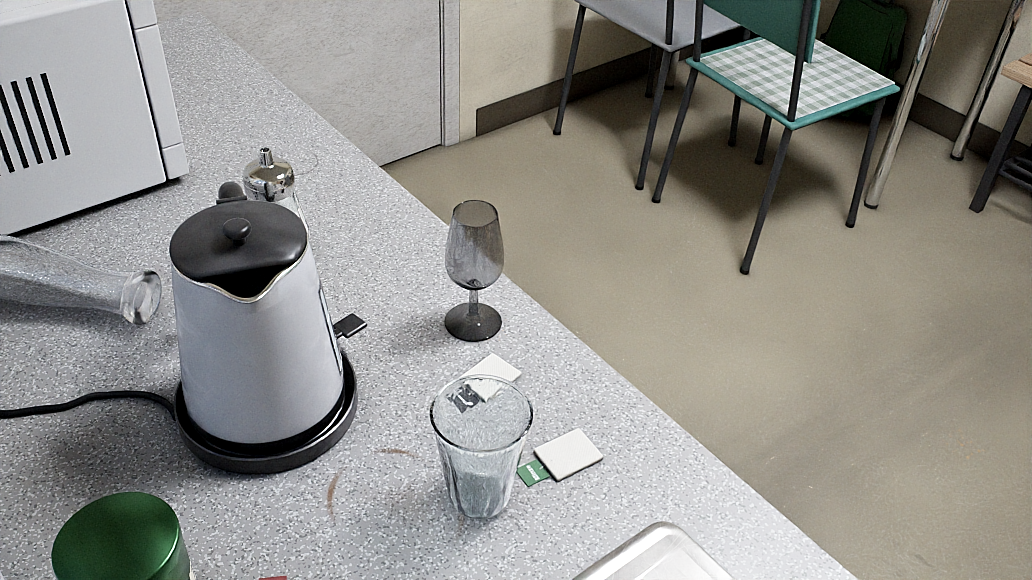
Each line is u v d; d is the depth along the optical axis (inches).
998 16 115.28
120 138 46.66
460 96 116.68
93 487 35.67
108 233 47.03
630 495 36.44
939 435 87.19
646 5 111.60
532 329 43.15
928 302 101.21
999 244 109.46
